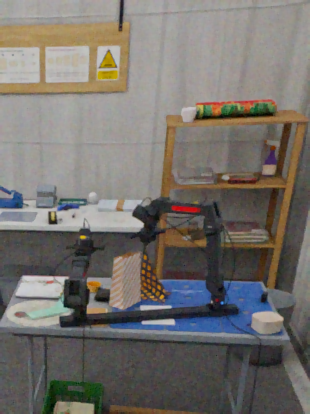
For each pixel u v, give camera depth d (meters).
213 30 4.213
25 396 3.623
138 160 4.625
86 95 4.482
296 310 4.263
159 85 4.394
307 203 4.189
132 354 4.060
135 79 4.397
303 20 4.132
